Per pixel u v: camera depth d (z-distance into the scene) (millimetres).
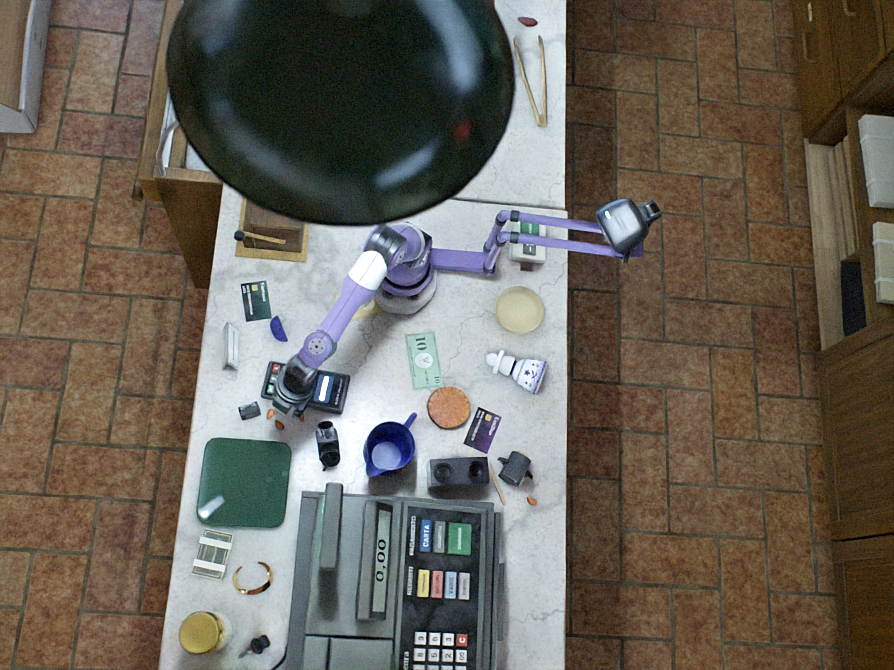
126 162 2965
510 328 1962
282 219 1839
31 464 2648
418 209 865
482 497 1859
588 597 2732
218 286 1923
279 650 1725
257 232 1868
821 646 2777
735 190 3218
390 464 1853
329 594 1596
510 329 1959
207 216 2256
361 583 1557
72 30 3084
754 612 2781
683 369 2990
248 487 1802
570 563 2758
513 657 1773
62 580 2566
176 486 2680
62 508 2623
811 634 2782
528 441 1906
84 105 3007
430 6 814
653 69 3329
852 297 3005
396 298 1914
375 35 784
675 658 2711
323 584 1600
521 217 1737
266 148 811
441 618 1634
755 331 3064
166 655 1698
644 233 1555
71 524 2613
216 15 821
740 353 3033
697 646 2729
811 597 2816
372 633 1586
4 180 2896
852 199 2981
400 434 1840
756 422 2968
